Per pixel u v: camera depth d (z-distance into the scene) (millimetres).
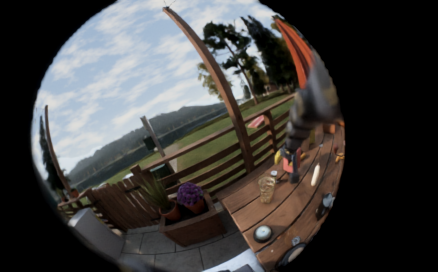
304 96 52
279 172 434
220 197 862
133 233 1087
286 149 183
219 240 697
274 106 974
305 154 371
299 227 112
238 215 360
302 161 356
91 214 725
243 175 1136
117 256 547
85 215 621
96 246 415
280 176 405
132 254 665
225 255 500
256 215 307
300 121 85
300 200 205
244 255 210
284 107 3709
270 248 131
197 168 1042
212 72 805
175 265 512
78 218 507
